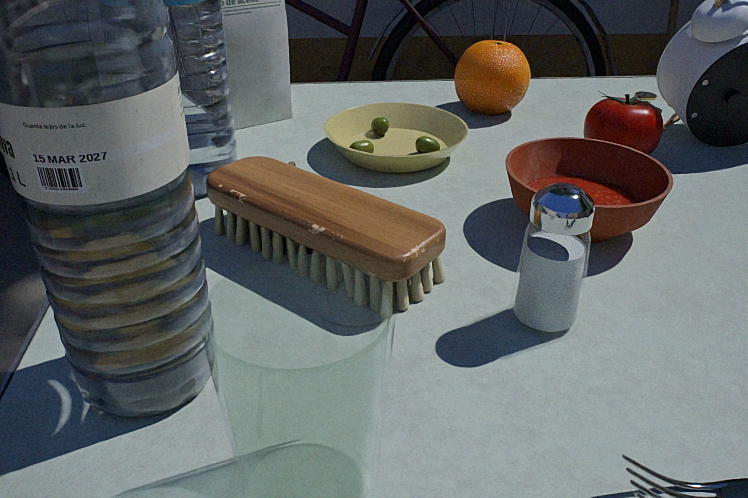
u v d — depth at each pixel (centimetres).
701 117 60.1
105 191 26.4
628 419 33.5
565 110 70.6
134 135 26.1
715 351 37.9
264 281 43.5
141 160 26.7
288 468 30.8
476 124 67.0
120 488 29.7
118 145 25.8
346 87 76.4
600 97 74.2
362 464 31.0
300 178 46.3
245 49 62.2
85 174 25.8
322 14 175.7
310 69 222.9
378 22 217.1
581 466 31.0
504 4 217.6
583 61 229.8
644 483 30.1
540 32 223.4
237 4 59.9
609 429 32.9
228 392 34.9
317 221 41.3
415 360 37.2
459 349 38.0
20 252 184.9
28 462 30.9
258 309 41.0
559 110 70.6
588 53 185.9
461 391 35.1
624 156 51.2
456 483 30.1
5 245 187.9
